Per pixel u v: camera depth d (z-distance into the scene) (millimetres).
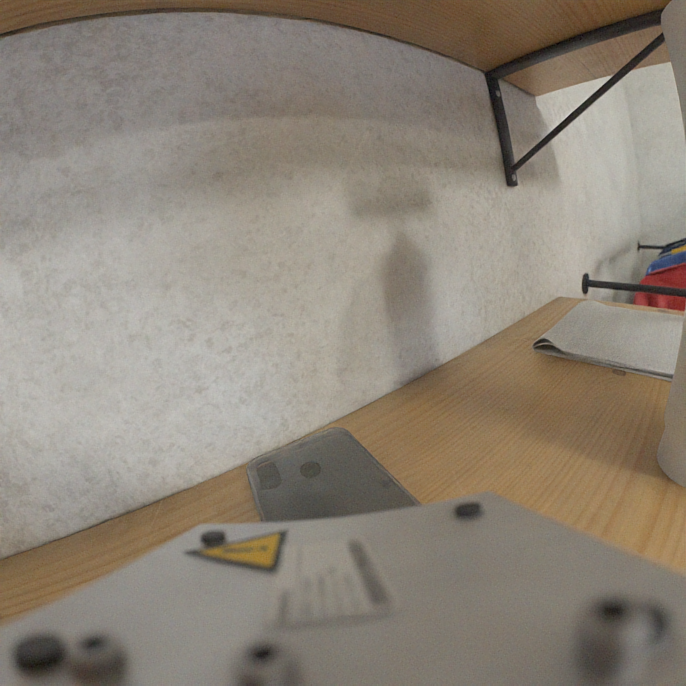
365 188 228
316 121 197
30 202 121
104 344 159
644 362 198
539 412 195
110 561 136
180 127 155
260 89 172
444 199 273
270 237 200
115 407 168
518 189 340
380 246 245
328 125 202
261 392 217
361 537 57
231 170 177
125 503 178
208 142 166
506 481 149
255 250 196
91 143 131
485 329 343
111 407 167
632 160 755
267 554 52
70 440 155
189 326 184
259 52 164
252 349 208
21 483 139
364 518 71
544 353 272
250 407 215
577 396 197
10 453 135
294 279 214
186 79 148
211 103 160
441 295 293
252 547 56
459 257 297
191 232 174
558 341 265
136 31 122
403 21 182
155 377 179
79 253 143
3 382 129
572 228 453
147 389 177
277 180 193
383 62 212
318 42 181
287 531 67
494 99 284
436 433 205
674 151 656
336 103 201
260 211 192
